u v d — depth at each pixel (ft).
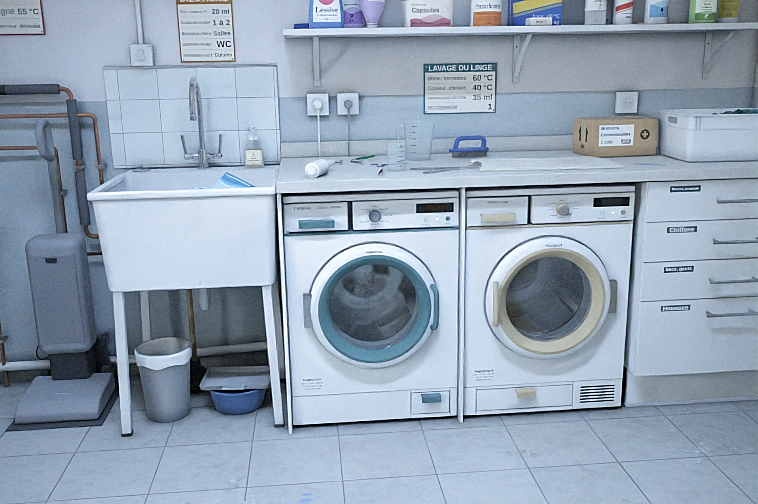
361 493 7.597
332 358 8.775
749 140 8.884
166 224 8.210
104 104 9.712
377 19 9.324
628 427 8.865
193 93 9.026
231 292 10.473
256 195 8.212
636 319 8.975
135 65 9.545
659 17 9.393
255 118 9.923
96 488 7.773
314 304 8.446
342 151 10.104
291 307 8.578
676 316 8.922
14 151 9.740
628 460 8.139
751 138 8.877
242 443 8.639
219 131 9.917
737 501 7.363
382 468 8.057
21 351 10.377
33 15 9.364
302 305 8.585
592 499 7.431
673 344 9.006
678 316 8.925
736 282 8.737
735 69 10.429
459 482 7.766
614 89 10.327
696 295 8.883
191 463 8.226
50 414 9.159
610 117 9.898
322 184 8.063
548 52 10.118
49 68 9.544
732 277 8.873
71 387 9.563
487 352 8.934
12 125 9.662
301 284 8.525
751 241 8.631
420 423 9.052
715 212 8.657
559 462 8.120
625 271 8.862
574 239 8.713
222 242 8.332
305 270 8.491
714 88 10.463
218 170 9.686
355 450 8.440
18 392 10.106
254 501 7.491
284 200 8.271
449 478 7.843
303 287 8.536
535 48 10.088
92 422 9.179
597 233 8.714
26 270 10.120
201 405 9.622
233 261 8.409
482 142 9.807
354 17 9.466
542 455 8.269
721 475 7.823
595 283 8.721
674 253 8.728
